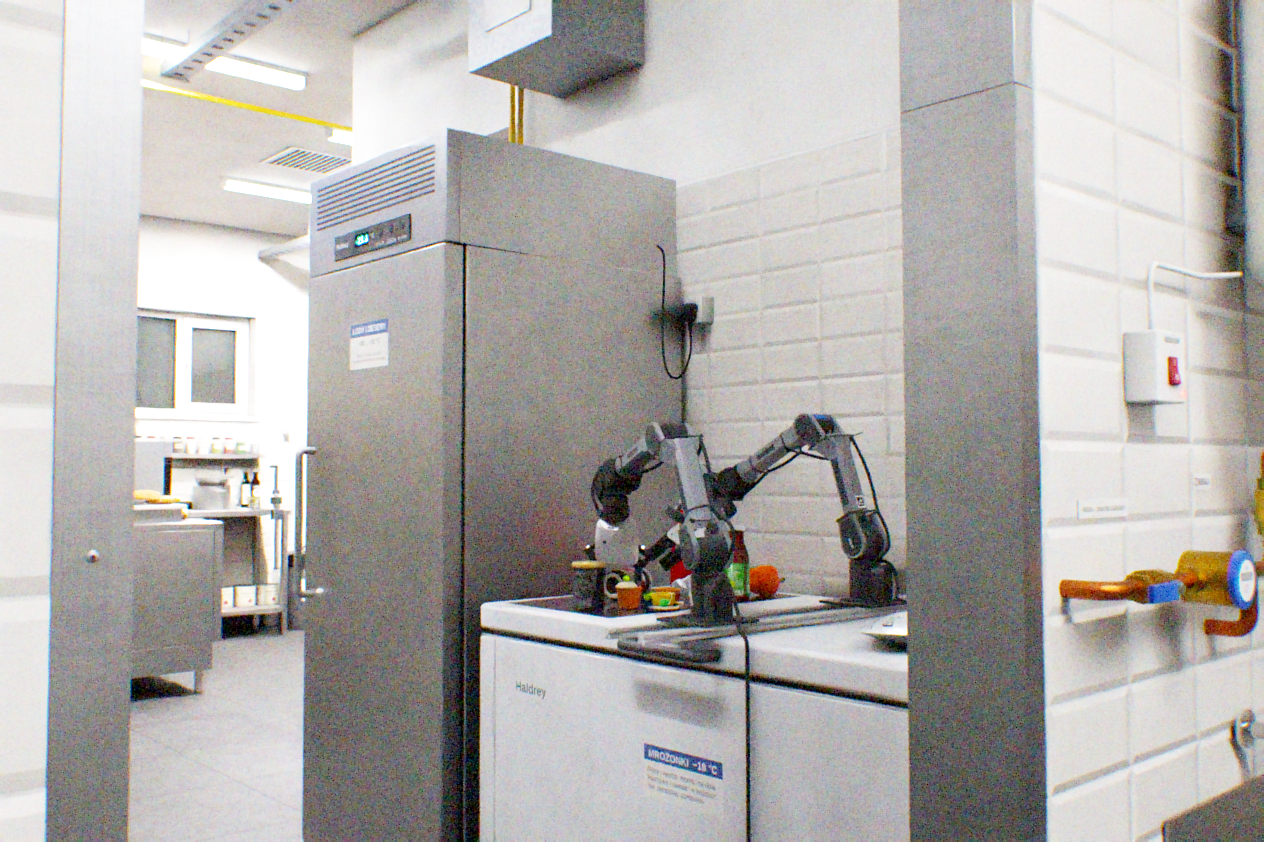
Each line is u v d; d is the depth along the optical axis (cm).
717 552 214.3
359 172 308.6
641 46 346.9
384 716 289.2
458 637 273.9
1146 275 149.3
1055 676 129.7
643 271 318.6
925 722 134.3
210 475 843.7
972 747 129.6
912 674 135.9
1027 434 127.3
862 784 183.8
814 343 295.2
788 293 302.3
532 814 247.9
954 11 134.4
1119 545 141.3
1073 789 131.5
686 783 213.3
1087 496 136.3
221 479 806.7
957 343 132.7
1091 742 134.7
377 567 294.1
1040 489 128.7
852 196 287.6
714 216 323.5
